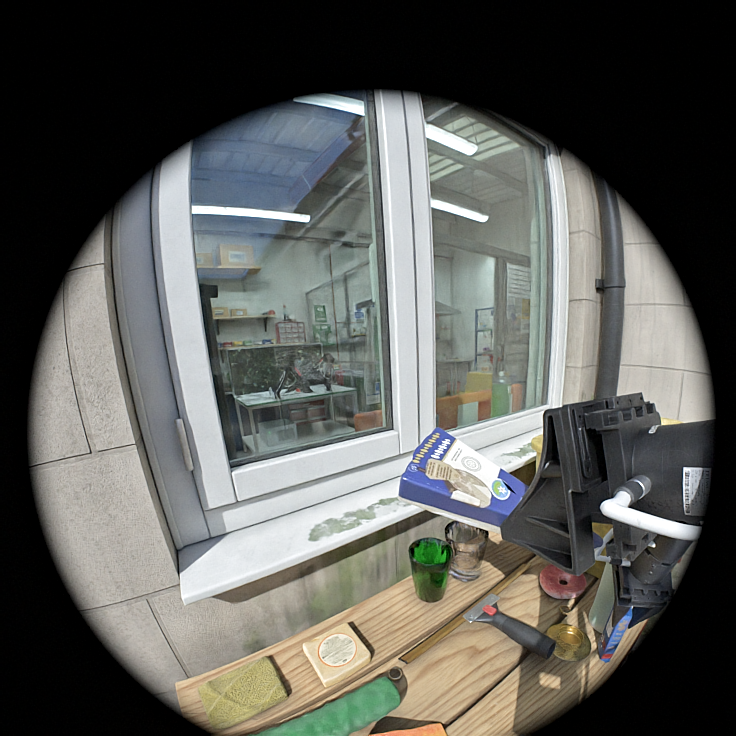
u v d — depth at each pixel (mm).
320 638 476
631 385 1014
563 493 180
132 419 364
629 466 150
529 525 209
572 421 156
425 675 419
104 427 330
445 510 251
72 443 312
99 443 330
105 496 343
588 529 165
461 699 376
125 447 347
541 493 196
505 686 385
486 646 456
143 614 390
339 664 427
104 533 348
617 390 1061
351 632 485
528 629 439
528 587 569
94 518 338
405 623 517
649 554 302
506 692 376
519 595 553
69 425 307
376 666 449
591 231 854
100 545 346
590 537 166
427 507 256
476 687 391
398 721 354
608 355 944
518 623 456
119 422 339
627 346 998
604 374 968
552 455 178
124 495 355
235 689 391
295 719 330
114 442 339
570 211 846
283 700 385
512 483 259
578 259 873
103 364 317
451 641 473
